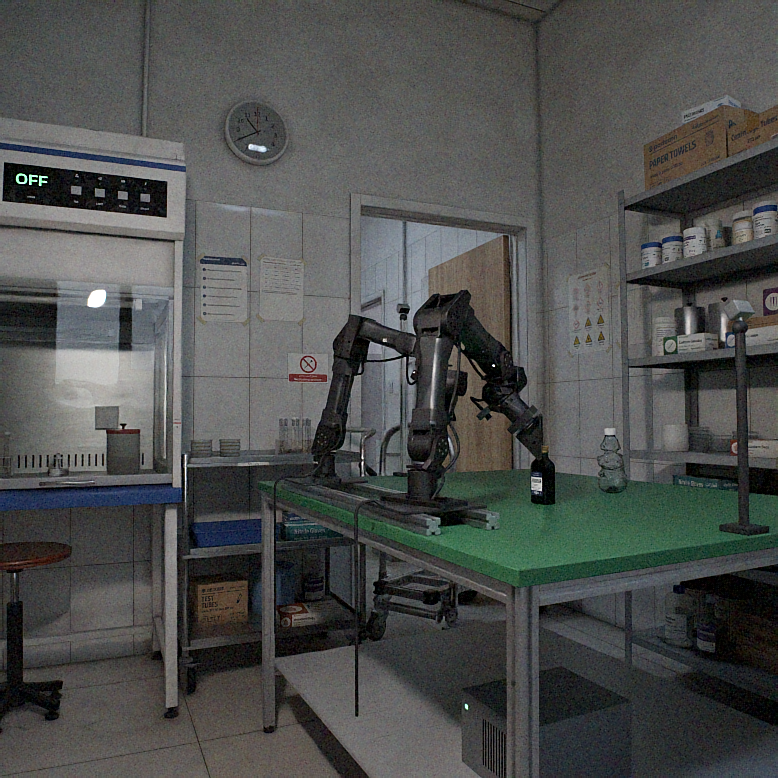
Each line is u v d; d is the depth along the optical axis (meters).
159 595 2.758
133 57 2.879
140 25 2.896
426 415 1.339
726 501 1.589
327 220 3.223
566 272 3.537
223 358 2.995
